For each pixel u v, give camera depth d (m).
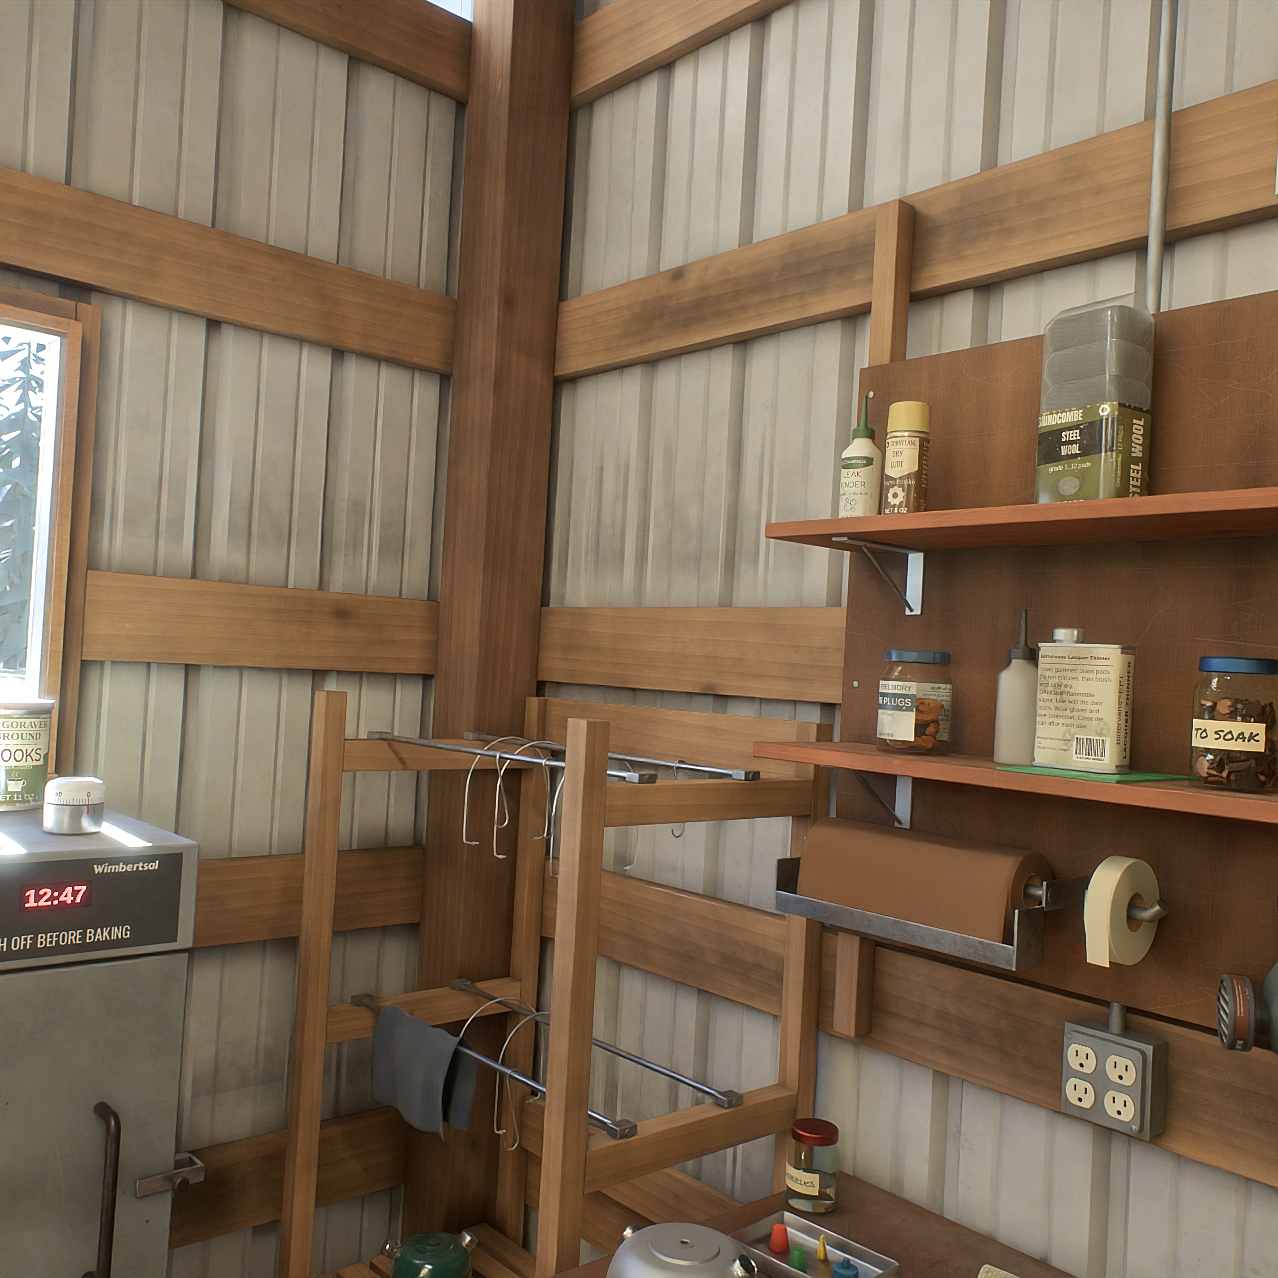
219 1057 2.083
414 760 2.048
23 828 1.409
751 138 2.005
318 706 1.954
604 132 2.284
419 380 2.305
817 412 1.852
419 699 2.322
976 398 1.540
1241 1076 1.308
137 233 1.920
